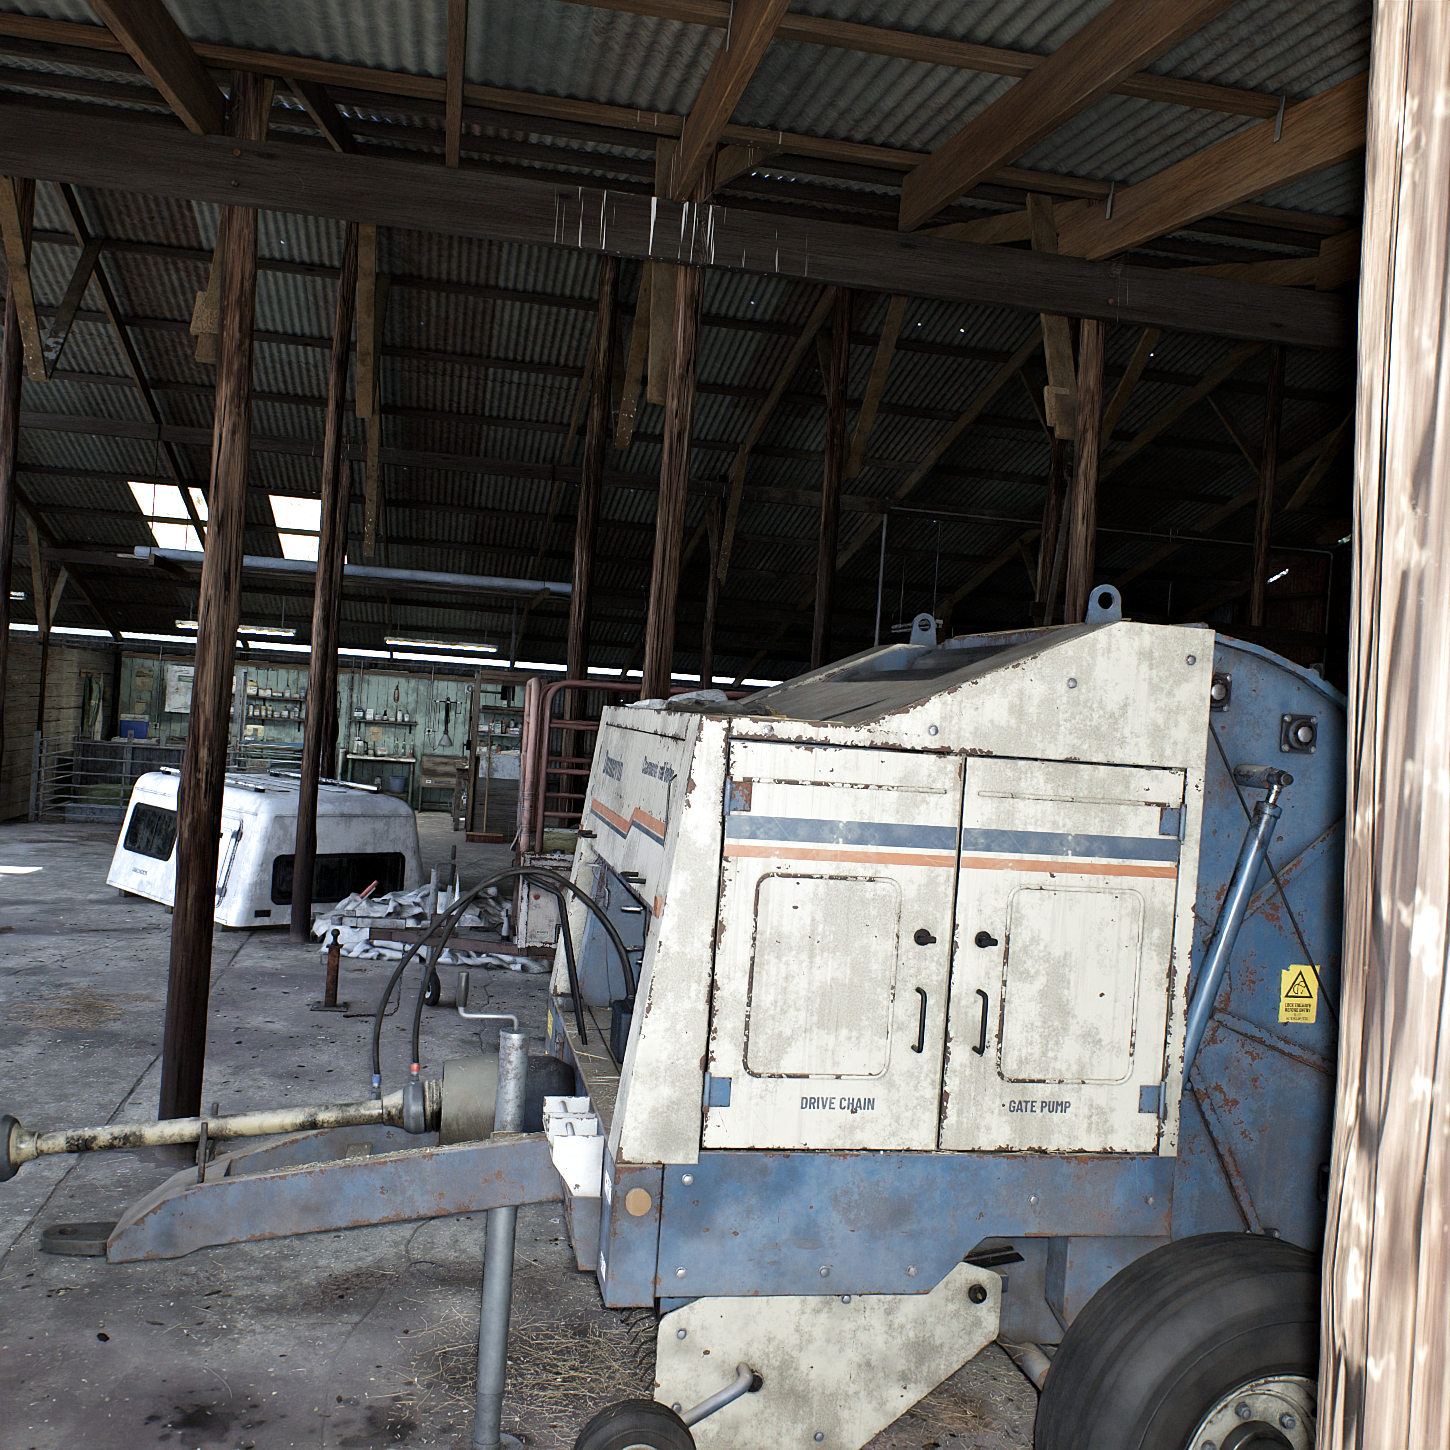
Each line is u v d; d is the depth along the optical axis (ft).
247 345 17.973
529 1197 11.004
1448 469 3.498
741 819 9.521
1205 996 10.526
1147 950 10.119
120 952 30.693
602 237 18.135
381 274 36.890
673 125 17.670
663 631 18.701
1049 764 9.943
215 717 17.910
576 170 29.103
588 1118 10.340
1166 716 10.108
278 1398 12.135
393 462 46.616
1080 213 19.672
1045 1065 9.986
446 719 72.559
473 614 66.546
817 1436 10.220
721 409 45.154
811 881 9.626
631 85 16.764
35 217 35.481
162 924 34.449
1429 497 3.516
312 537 56.990
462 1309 14.142
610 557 58.361
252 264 17.956
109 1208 16.126
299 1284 14.457
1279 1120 11.294
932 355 41.496
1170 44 12.085
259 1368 12.638
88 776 60.696
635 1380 12.906
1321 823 11.309
